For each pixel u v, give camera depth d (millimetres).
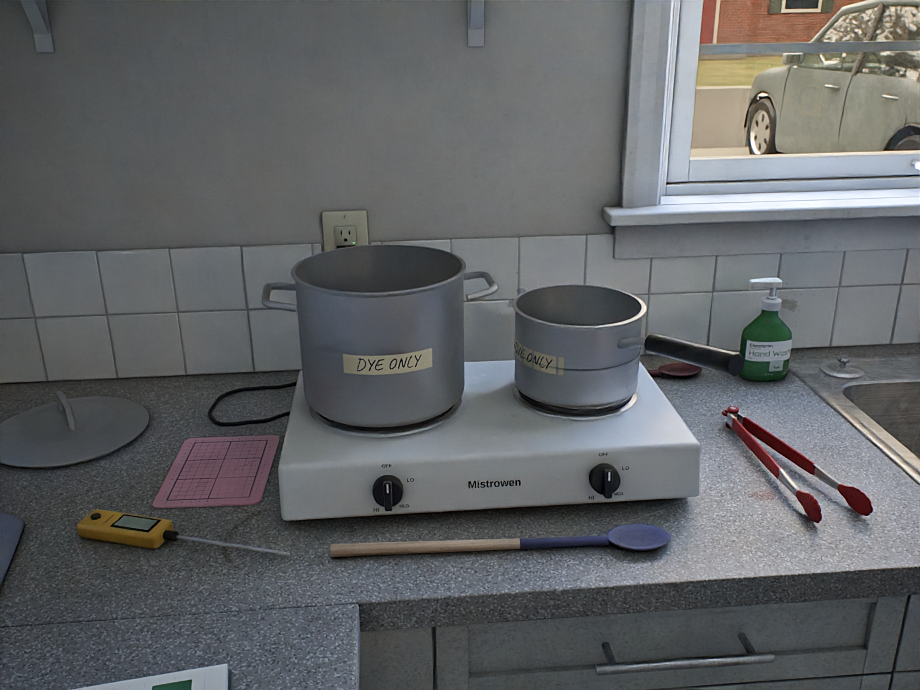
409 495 1010
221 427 1260
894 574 936
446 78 1307
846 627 1020
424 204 1373
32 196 1315
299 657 812
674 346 978
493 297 1434
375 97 1308
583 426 1074
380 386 1025
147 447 1205
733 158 1470
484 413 1111
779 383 1385
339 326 1006
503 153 1355
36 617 872
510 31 1291
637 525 995
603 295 1189
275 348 1432
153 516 1042
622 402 1114
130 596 901
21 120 1275
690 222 1367
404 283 1194
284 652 818
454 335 1063
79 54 1250
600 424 1079
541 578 922
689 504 1055
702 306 1474
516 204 1387
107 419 1238
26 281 1357
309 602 889
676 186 1467
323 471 995
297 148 1325
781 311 1490
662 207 1387
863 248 1453
